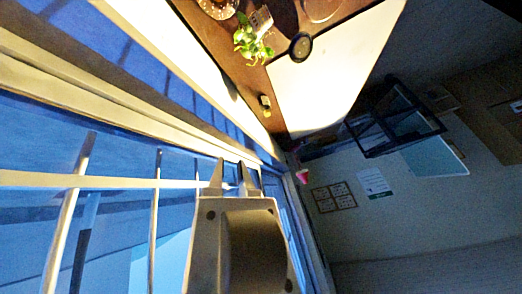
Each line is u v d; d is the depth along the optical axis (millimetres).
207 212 76
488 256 1423
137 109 203
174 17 273
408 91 1460
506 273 1140
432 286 1347
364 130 1758
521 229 1482
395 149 1671
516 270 1117
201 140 338
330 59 481
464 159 1954
